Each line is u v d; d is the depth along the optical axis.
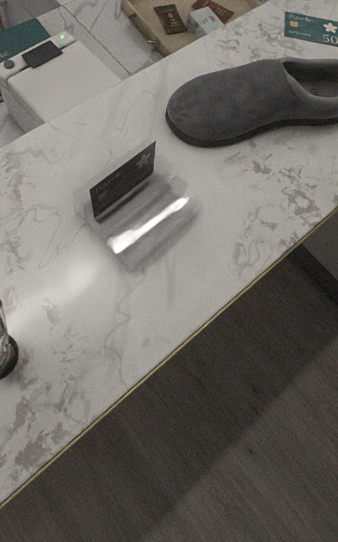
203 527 1.188
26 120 0.608
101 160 0.428
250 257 0.392
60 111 0.545
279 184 0.432
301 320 1.482
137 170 0.384
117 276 0.374
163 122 0.457
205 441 1.286
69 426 0.317
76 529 1.163
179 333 0.355
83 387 0.330
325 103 0.426
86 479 1.218
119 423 1.290
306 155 0.452
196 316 0.363
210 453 1.273
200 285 0.376
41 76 0.569
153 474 1.236
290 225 0.411
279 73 0.405
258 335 1.446
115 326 0.354
